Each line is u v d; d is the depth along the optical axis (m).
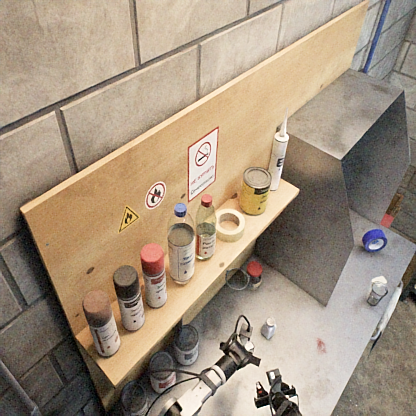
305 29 1.293
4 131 0.611
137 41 0.742
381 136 1.824
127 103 0.792
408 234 3.181
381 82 1.687
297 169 1.440
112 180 0.826
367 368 2.403
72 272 0.860
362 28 1.750
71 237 0.805
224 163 1.212
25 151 0.654
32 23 0.565
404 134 1.741
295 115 1.470
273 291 1.761
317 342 1.595
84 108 0.711
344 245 1.456
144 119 0.856
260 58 1.142
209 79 0.984
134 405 1.281
